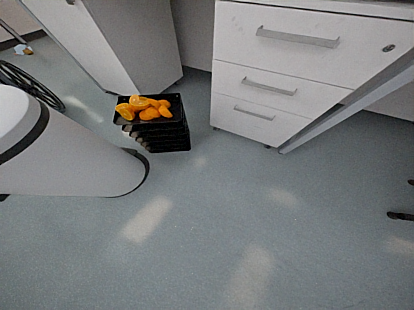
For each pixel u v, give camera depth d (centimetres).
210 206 80.6
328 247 69.8
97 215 78.8
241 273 65.0
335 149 99.8
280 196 83.1
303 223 75.5
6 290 62.9
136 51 85.5
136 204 81.6
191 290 62.2
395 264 66.1
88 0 57.6
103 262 67.7
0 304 60.5
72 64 165.9
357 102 46.5
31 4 69.8
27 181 35.9
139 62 91.1
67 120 43.0
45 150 34.8
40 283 64.0
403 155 96.6
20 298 61.4
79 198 83.8
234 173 91.1
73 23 69.2
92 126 114.0
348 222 75.5
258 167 93.1
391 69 79.4
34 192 42.1
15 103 31.6
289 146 84.9
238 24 40.8
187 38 114.2
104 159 54.2
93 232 74.4
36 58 174.6
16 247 71.3
